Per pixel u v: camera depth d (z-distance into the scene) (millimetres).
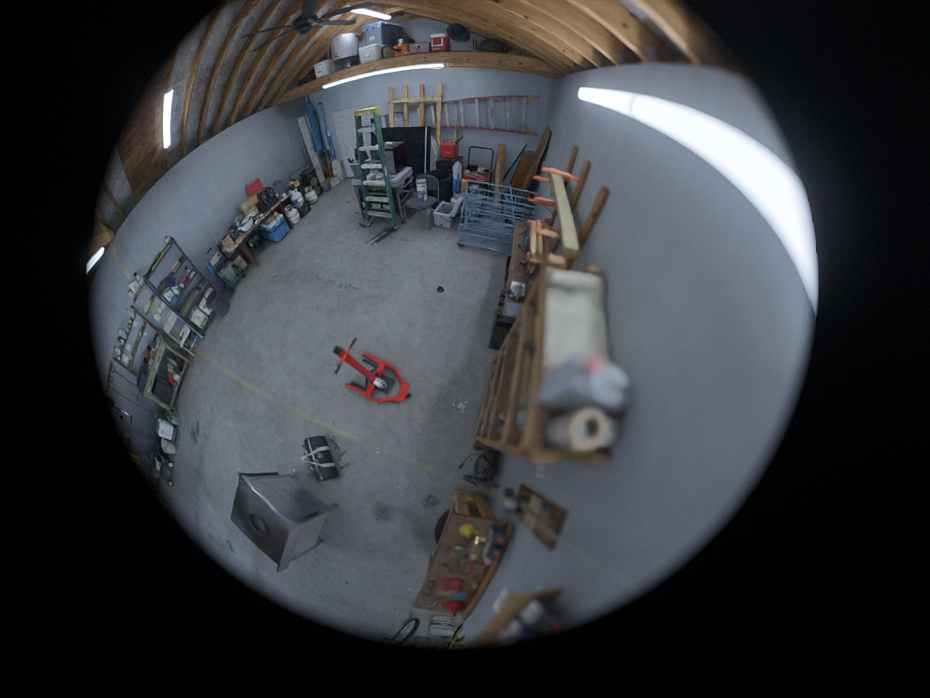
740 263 173
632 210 693
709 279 279
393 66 2167
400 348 2465
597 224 1053
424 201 3535
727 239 214
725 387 158
